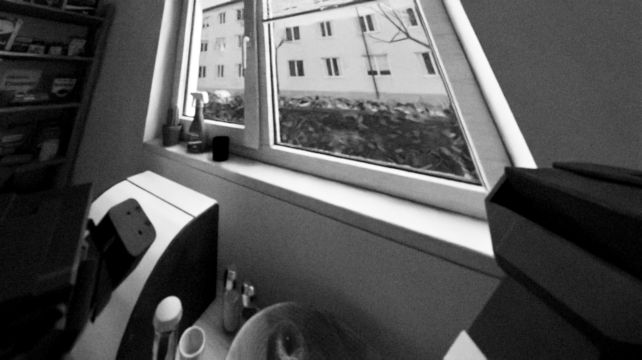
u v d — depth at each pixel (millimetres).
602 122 306
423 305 350
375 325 374
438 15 544
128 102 1118
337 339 363
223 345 406
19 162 1122
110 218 177
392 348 356
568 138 318
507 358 105
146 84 1067
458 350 117
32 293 83
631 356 84
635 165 283
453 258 347
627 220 106
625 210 107
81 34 1726
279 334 344
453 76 493
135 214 199
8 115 1301
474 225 393
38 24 1526
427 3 566
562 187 130
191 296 449
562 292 104
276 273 487
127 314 371
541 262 116
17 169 1074
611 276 99
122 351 340
